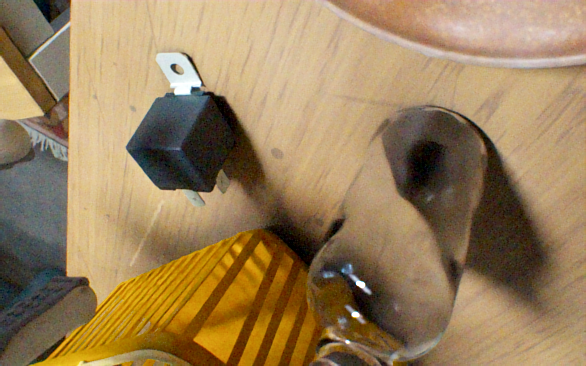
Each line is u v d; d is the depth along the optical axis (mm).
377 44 187
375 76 195
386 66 191
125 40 229
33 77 413
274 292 304
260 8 195
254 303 236
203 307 224
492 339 266
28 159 172
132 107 254
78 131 281
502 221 217
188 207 289
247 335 227
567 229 208
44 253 2187
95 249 357
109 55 238
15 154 168
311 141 227
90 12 226
